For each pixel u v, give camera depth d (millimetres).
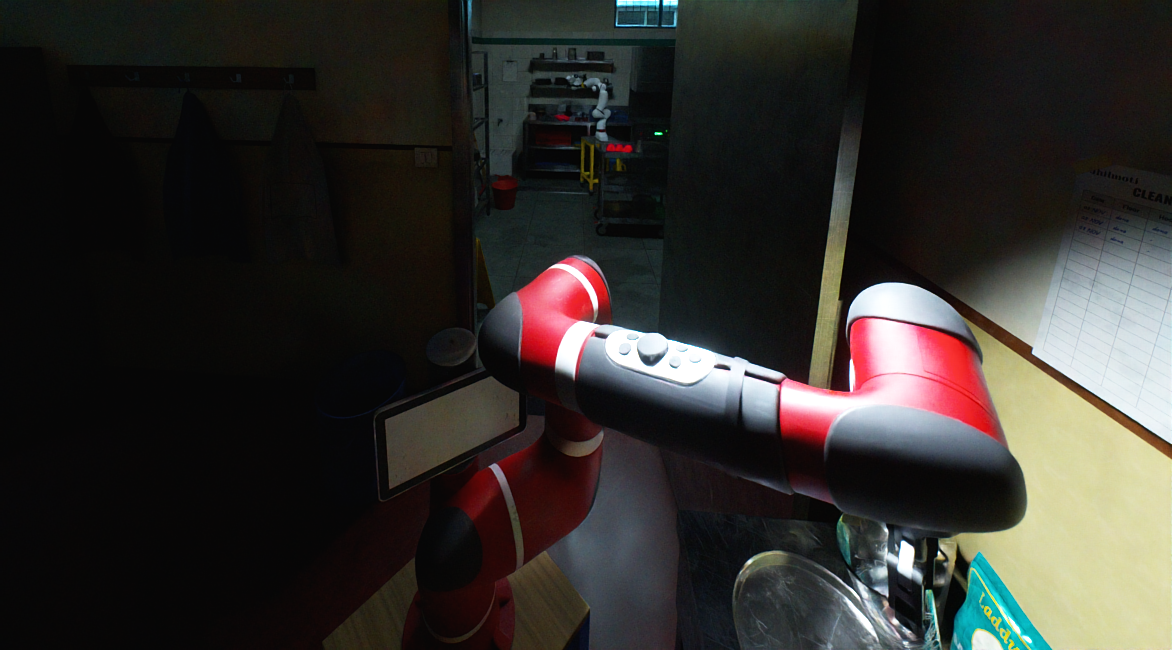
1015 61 623
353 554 1436
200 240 1902
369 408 1883
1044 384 576
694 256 1440
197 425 1921
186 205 1897
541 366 440
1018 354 610
